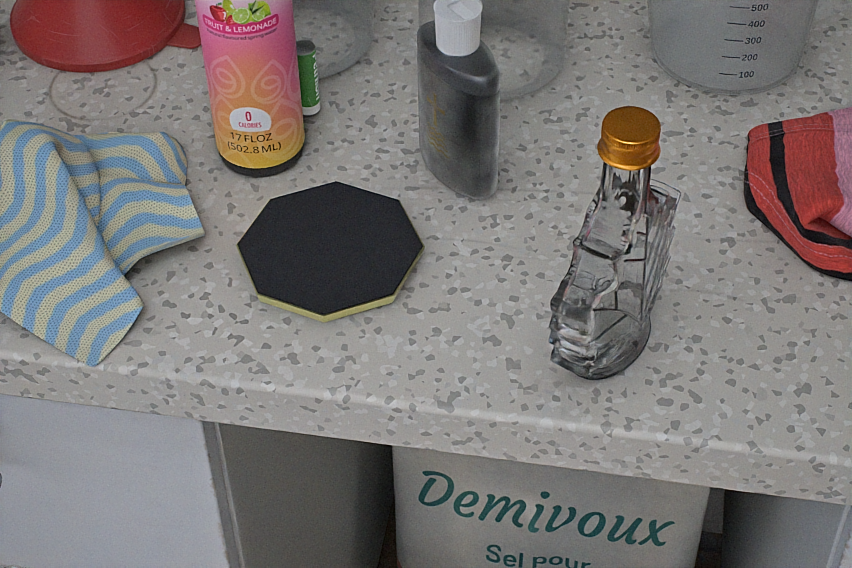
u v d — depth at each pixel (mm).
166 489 927
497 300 842
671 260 861
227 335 828
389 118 949
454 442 808
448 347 819
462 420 793
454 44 830
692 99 956
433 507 1417
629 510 1370
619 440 782
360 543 1501
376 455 1539
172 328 832
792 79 968
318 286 839
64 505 960
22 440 916
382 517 1633
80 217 846
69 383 830
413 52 993
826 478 775
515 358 813
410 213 890
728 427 779
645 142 701
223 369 812
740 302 838
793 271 853
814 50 987
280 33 845
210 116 953
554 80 971
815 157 881
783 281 848
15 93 972
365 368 810
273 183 910
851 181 867
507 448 804
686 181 905
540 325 829
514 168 915
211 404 821
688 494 1344
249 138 888
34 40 988
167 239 873
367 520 1529
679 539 1379
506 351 817
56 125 950
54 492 951
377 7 1027
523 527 1397
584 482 1360
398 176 912
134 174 899
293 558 1174
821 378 800
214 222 888
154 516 951
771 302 838
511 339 822
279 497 1097
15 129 864
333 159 924
